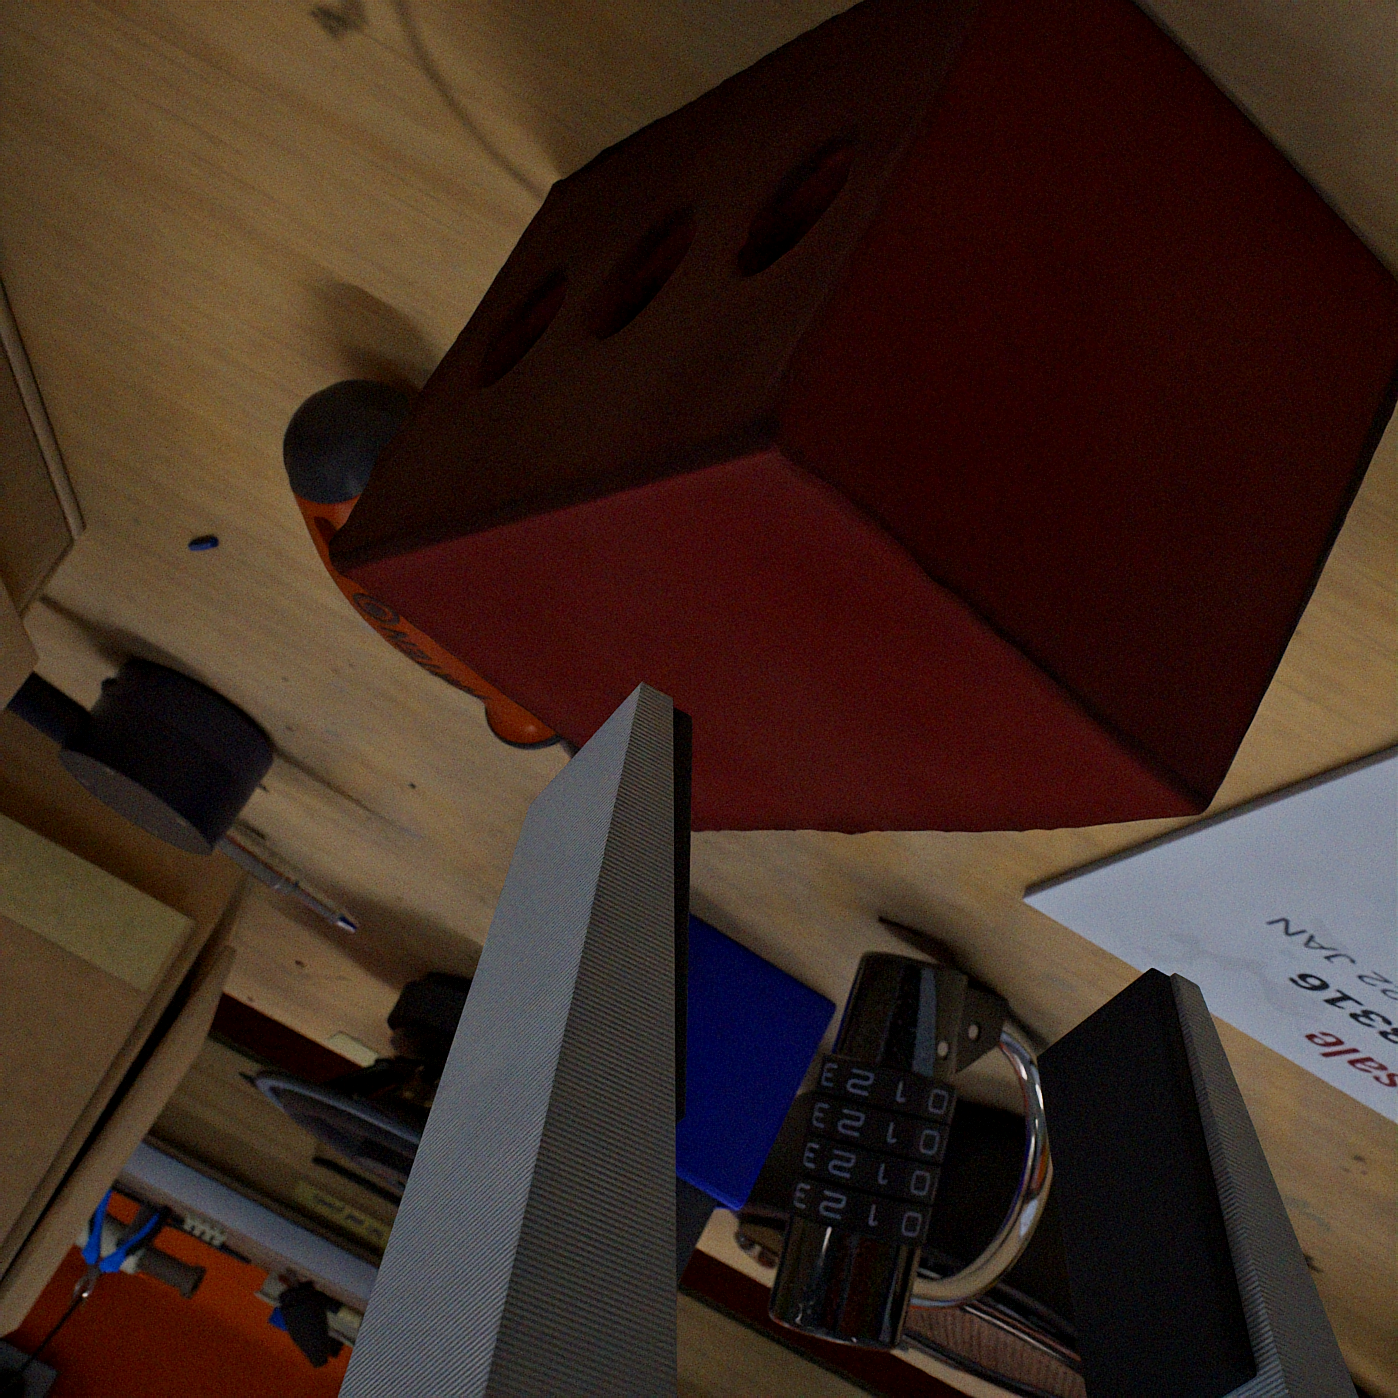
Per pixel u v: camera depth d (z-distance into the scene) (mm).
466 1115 108
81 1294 2231
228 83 230
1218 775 156
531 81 203
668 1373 91
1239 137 161
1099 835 299
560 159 213
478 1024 116
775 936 418
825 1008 439
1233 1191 130
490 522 170
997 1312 439
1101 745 152
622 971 108
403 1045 612
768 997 434
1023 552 147
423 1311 96
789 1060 433
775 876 384
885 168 145
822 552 146
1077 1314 134
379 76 215
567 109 205
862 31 166
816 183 162
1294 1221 423
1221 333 159
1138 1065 141
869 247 141
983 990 386
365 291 258
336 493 260
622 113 201
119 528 386
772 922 411
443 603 191
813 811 195
